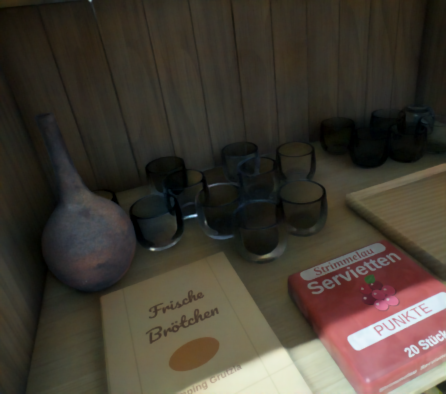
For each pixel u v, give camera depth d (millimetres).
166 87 744
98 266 483
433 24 901
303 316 441
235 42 762
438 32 893
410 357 347
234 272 488
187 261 563
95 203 495
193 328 411
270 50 797
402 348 355
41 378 406
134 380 362
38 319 487
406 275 441
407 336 366
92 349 434
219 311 430
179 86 753
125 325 425
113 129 738
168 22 696
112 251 491
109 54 679
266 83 825
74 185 476
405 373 346
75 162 735
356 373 342
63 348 440
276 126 882
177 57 728
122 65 696
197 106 785
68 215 476
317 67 859
